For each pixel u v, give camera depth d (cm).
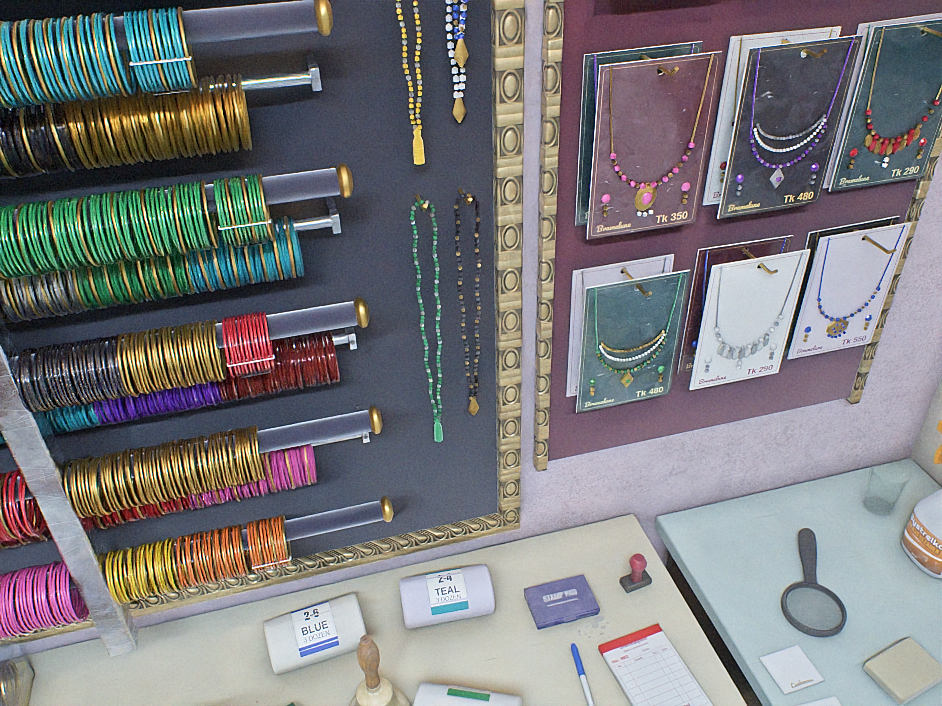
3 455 90.3
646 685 102.2
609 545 121.8
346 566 112.9
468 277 93.2
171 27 60.0
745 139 87.3
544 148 86.3
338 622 104.5
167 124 68.3
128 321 85.2
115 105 67.5
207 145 70.9
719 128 90.1
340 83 77.3
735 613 113.7
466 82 80.4
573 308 98.8
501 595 115.0
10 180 74.4
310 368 86.3
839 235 101.1
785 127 87.8
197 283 77.4
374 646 92.1
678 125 84.1
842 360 118.1
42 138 73.1
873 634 110.4
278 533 92.5
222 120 69.2
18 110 67.2
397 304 92.8
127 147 73.3
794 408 121.3
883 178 98.5
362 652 91.6
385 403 100.4
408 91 79.4
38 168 68.7
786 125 87.7
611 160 84.5
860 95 90.6
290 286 87.9
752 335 104.2
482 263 92.7
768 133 87.7
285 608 114.4
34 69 63.1
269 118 77.3
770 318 103.2
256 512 104.8
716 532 125.8
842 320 109.9
